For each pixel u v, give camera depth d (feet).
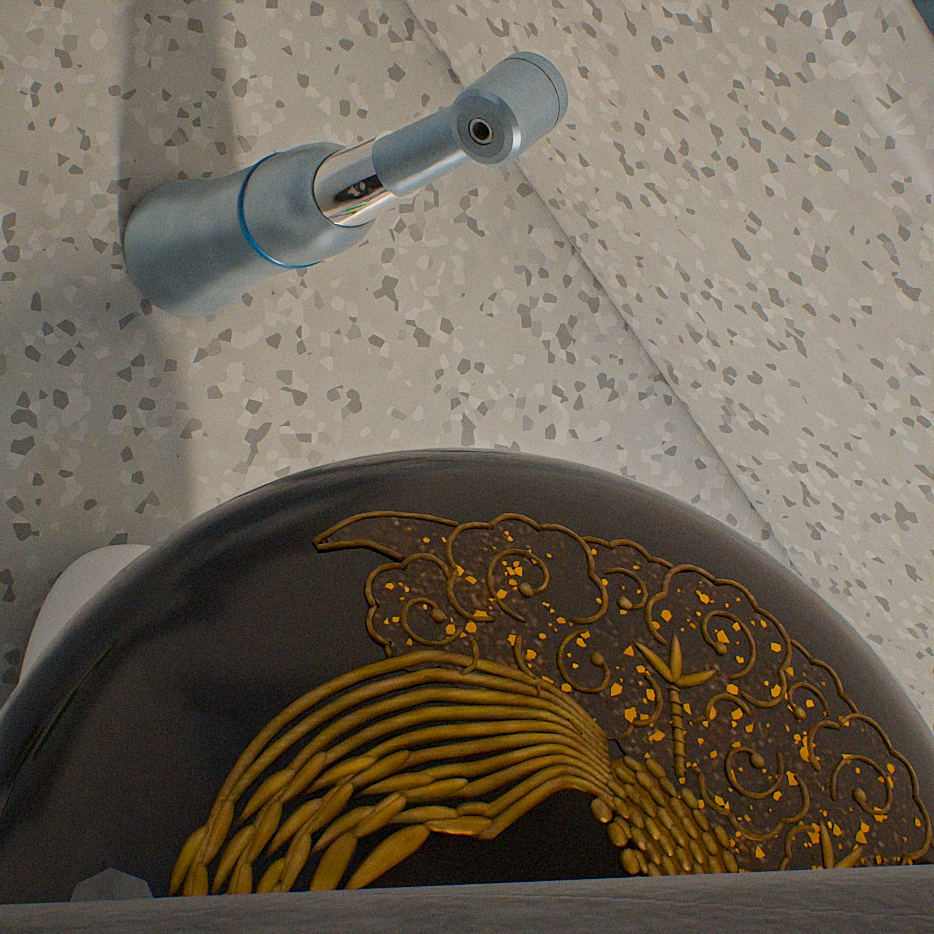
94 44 0.983
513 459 0.475
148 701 0.412
